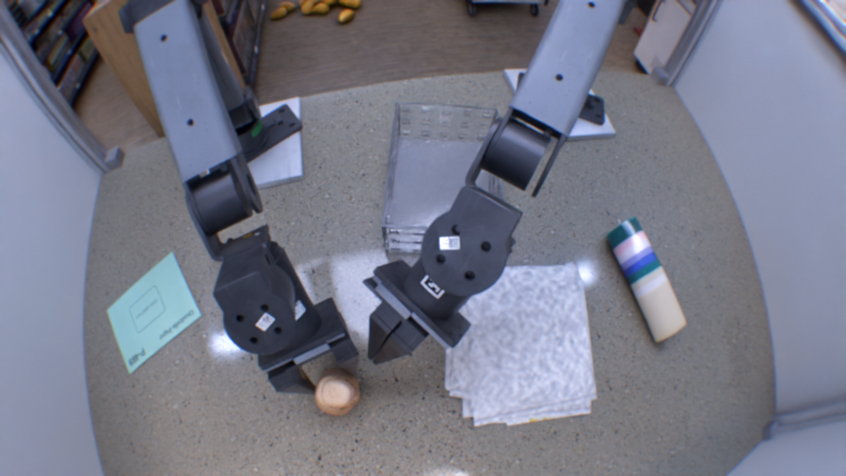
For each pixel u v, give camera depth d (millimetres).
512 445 484
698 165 666
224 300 269
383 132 677
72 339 487
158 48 247
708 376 499
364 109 698
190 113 282
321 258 590
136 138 1665
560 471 464
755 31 375
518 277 544
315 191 633
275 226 610
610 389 508
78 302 535
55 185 483
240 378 519
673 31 1355
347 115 693
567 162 655
